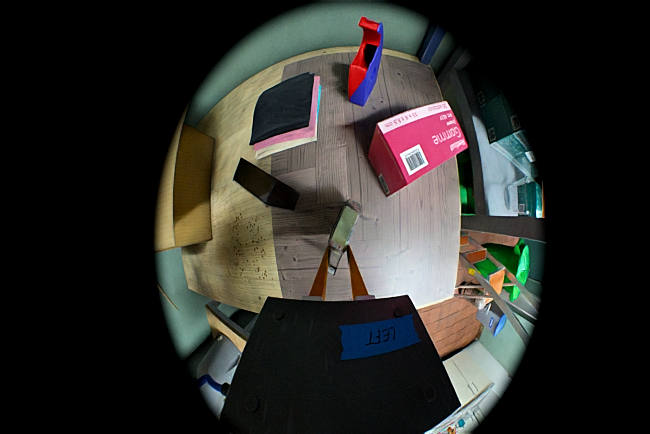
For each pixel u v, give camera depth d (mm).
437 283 231
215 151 186
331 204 211
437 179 205
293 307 64
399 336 52
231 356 279
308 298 88
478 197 189
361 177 206
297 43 131
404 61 164
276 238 217
